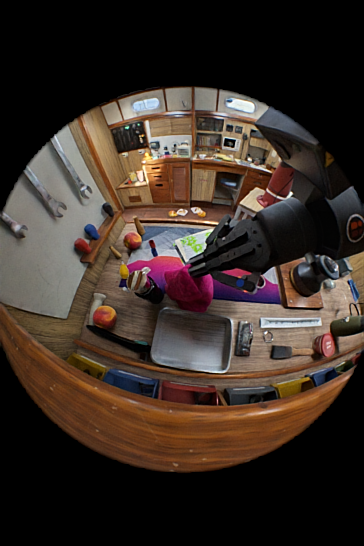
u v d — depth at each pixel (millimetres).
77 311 306
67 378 51
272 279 378
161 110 758
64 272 247
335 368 191
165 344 305
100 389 52
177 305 353
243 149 1165
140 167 1611
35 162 83
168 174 1409
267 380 244
